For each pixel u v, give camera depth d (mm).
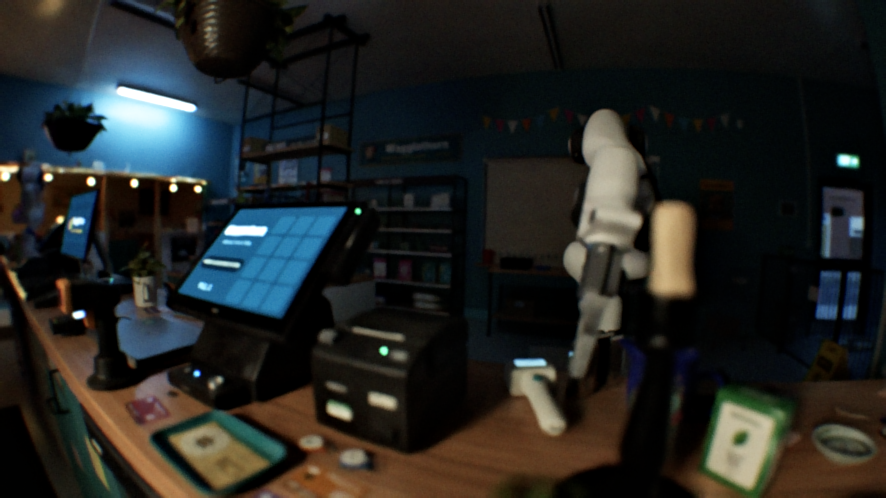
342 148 3472
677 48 3335
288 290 505
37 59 2512
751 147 3524
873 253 2867
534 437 444
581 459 386
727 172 3667
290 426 439
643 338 254
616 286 467
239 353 519
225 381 486
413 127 5190
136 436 333
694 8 2542
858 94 2813
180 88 4499
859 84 2759
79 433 629
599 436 435
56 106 1237
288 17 893
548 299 4561
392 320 508
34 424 1175
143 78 3893
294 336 463
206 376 491
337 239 561
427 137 5103
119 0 2099
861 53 2185
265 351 510
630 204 506
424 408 422
